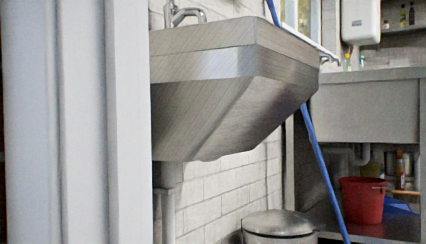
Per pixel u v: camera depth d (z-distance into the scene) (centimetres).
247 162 147.2
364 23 284.2
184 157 75.8
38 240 30.4
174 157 77.0
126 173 34.6
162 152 78.0
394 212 201.1
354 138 167.4
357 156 322.7
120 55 34.0
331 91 170.6
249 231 122.9
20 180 30.9
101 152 33.6
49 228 30.0
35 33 29.9
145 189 38.8
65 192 30.5
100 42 33.6
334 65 278.7
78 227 31.5
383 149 367.6
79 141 31.5
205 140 72.1
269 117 87.6
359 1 285.4
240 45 64.1
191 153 74.7
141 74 38.3
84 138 32.0
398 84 157.7
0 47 31.9
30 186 30.5
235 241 137.9
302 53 84.7
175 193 105.6
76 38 31.3
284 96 82.5
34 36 29.9
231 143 83.7
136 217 35.8
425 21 347.7
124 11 34.4
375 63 368.6
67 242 30.6
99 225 33.4
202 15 89.5
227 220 132.6
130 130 35.1
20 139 30.8
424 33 348.3
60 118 30.5
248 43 63.3
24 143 30.6
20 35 30.4
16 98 30.9
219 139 76.1
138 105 37.8
